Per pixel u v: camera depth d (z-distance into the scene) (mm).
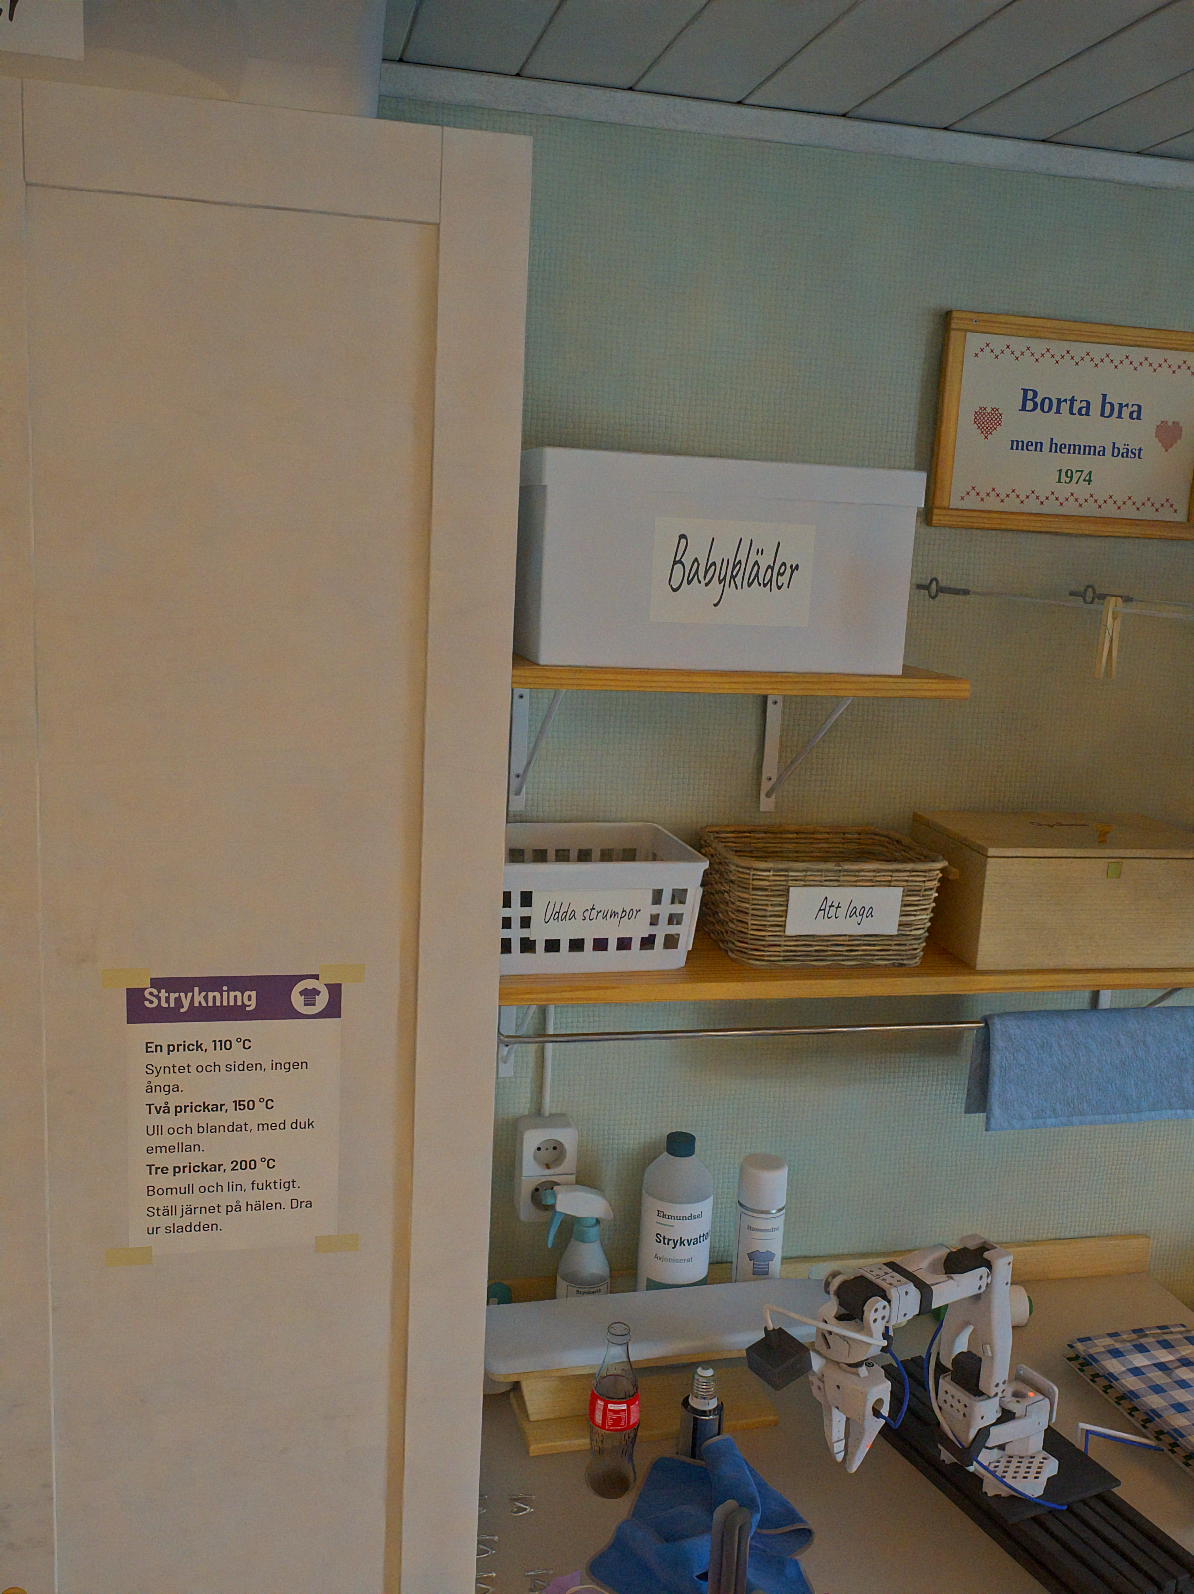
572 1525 1386
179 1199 1034
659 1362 1503
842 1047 1783
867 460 1641
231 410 937
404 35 1368
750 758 1680
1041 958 1561
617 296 1542
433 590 982
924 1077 1818
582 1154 1732
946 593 1605
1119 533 1708
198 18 1052
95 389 917
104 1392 1050
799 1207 1814
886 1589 1322
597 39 1351
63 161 880
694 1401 1464
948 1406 1392
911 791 1735
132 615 949
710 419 1591
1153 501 1718
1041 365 1652
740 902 1505
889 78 1421
